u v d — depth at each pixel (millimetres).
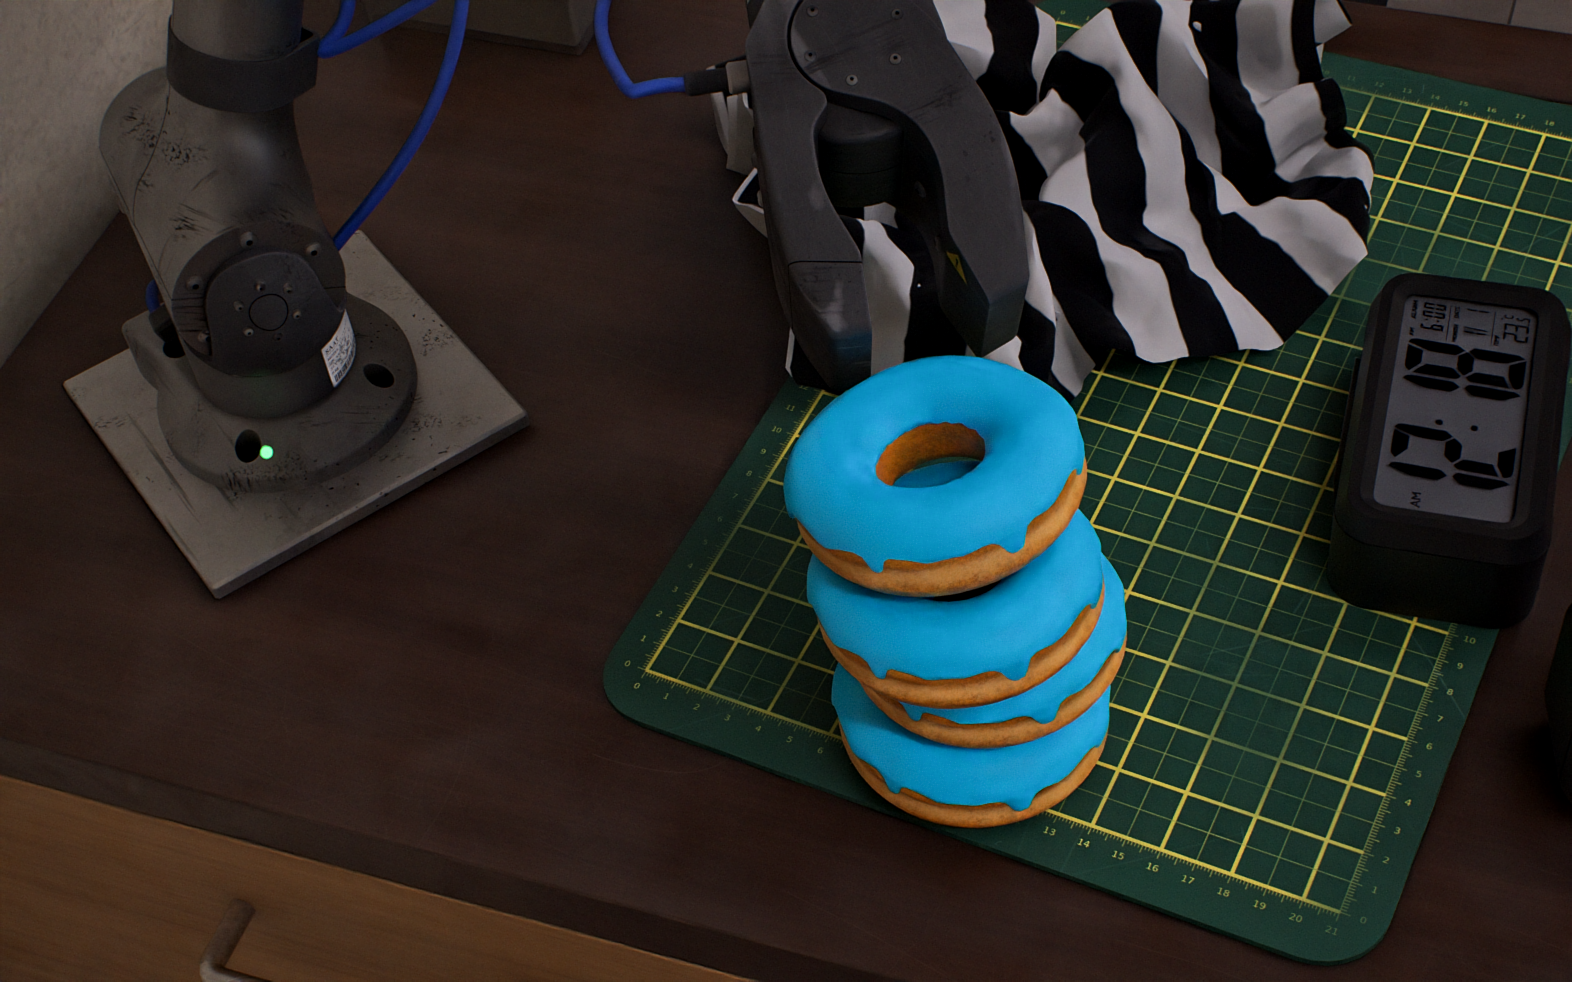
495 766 849
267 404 921
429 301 1006
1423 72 1049
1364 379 869
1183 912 785
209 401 935
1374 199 995
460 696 871
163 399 949
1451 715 826
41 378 996
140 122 872
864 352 776
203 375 918
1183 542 885
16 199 1021
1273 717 832
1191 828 805
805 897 804
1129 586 874
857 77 767
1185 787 816
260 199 838
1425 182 999
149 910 959
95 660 896
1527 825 799
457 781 846
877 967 785
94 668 893
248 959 964
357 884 869
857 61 768
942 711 768
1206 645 854
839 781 829
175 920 958
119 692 885
